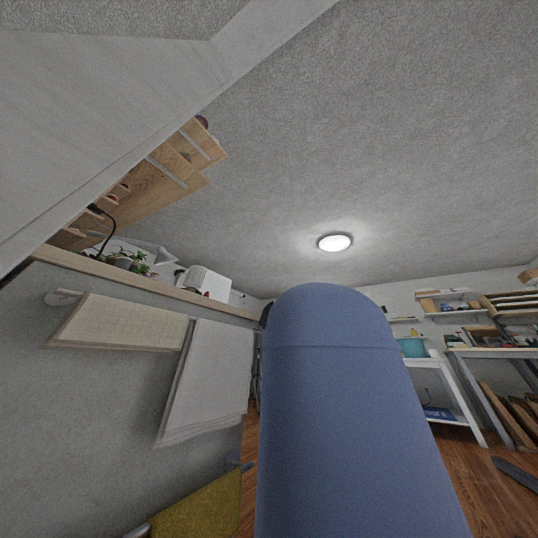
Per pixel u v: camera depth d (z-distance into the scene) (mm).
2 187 147
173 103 381
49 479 232
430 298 2766
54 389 259
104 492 264
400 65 895
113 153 235
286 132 1171
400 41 828
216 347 441
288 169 1396
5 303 250
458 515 367
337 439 403
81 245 1173
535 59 865
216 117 1109
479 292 2624
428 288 2741
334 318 573
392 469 370
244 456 1241
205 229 2072
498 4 737
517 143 1190
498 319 2378
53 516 226
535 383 1969
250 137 1203
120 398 311
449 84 950
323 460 390
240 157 1324
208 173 1445
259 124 1135
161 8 768
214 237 2203
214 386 399
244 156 1316
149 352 337
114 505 267
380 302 3155
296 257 2571
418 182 1464
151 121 310
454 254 2387
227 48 771
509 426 1579
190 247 2417
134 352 319
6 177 151
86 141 212
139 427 318
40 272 286
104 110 245
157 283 421
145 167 677
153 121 314
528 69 894
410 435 415
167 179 720
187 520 283
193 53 556
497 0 729
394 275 2999
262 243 2287
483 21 774
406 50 851
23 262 297
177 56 466
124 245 2327
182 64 473
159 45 414
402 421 428
